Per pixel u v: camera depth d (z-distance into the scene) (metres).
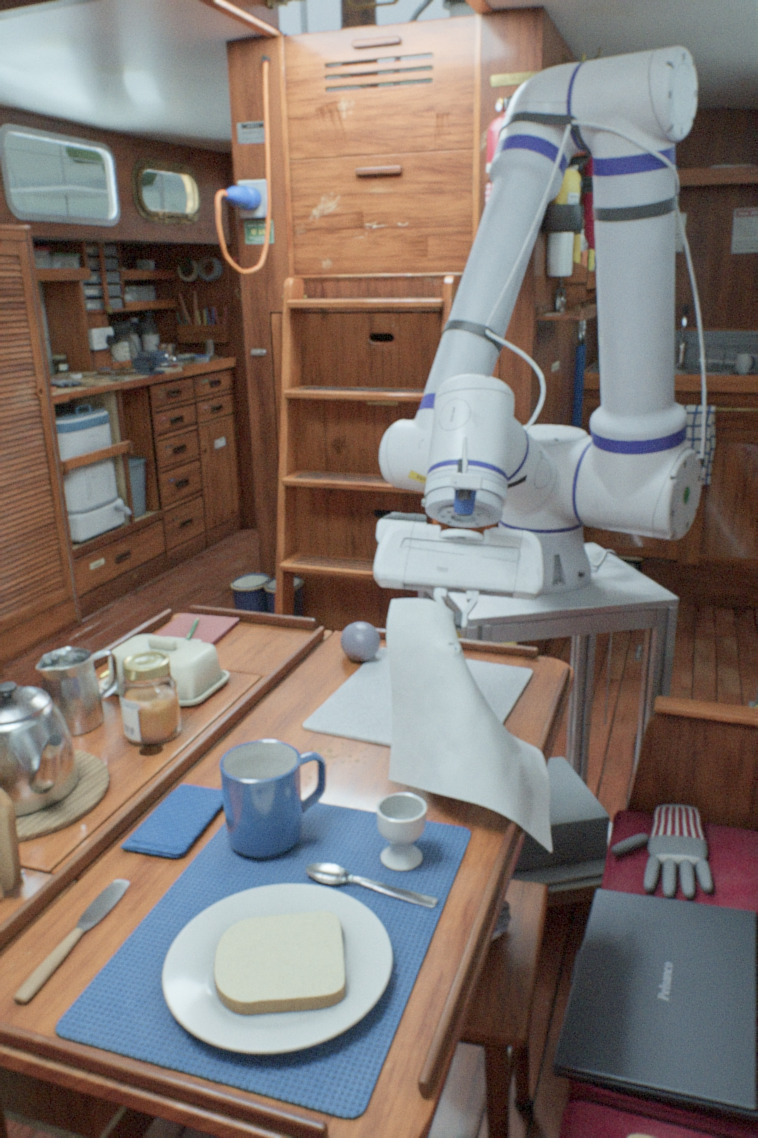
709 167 3.621
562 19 2.362
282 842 0.893
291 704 1.229
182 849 0.907
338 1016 0.692
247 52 2.510
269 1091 0.644
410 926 0.805
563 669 1.327
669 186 1.297
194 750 1.080
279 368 2.767
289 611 2.725
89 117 3.276
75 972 0.760
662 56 1.204
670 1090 0.955
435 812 0.980
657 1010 1.059
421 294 2.555
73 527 3.551
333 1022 0.686
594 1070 0.989
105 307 4.009
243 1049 0.659
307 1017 0.699
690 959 1.130
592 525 1.594
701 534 3.555
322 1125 0.604
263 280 2.697
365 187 2.528
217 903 0.812
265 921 0.784
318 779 0.952
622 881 1.321
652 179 1.278
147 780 1.051
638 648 3.216
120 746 1.126
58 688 1.134
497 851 0.913
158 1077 0.643
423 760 0.982
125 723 1.122
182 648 1.271
